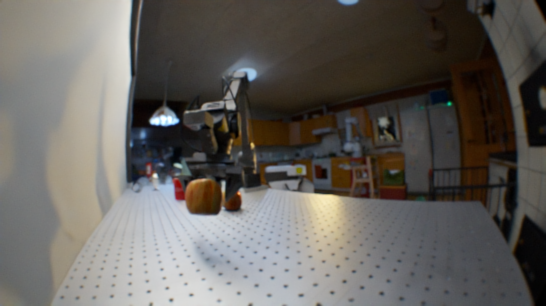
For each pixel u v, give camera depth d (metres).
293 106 5.164
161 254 0.246
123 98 0.864
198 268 0.217
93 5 0.165
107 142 0.526
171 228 0.375
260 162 4.603
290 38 1.976
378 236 0.262
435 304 0.077
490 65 0.847
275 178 2.209
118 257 0.205
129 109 1.085
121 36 0.487
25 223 0.061
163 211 0.522
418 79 2.761
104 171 0.468
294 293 0.162
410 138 2.798
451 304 0.064
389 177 2.256
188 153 9.156
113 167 0.629
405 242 0.214
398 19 1.311
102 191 0.418
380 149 3.891
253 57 2.418
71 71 0.174
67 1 0.082
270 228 0.381
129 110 1.085
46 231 0.098
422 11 0.660
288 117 6.201
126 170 1.052
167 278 0.182
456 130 2.008
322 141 5.307
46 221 0.104
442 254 0.143
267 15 1.540
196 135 8.117
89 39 0.211
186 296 0.152
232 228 0.390
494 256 0.072
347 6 1.315
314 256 0.242
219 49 2.118
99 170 0.407
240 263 0.237
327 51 2.255
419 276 0.127
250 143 0.936
